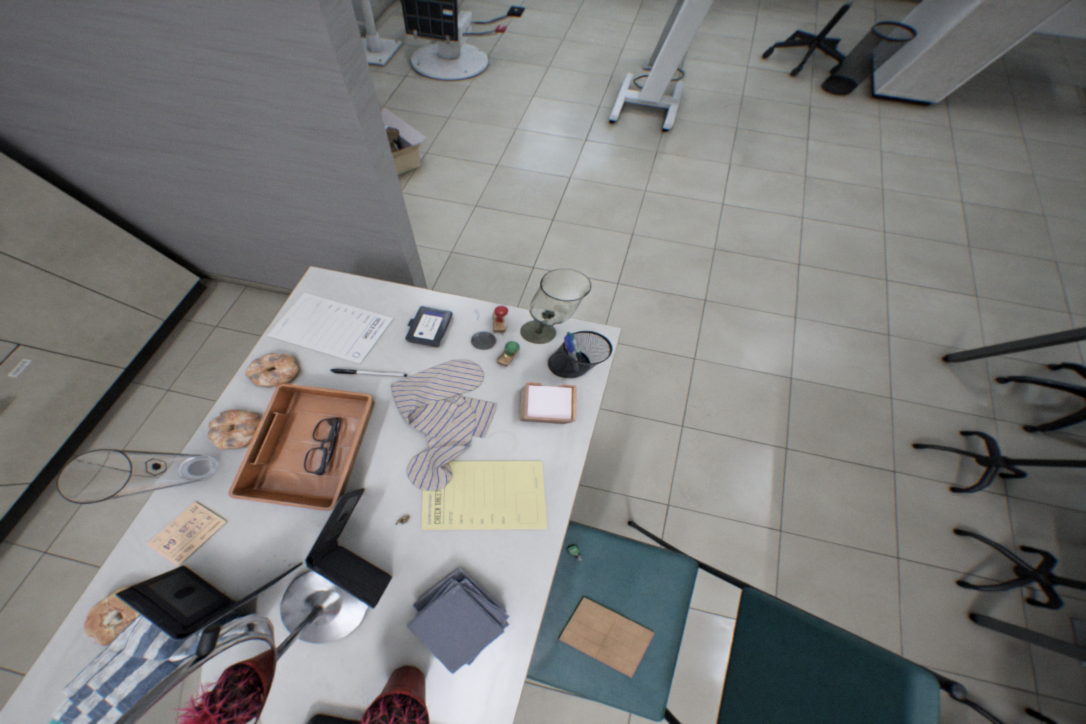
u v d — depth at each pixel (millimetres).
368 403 501
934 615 1088
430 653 432
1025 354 1423
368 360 573
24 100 677
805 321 1464
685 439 1277
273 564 465
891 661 395
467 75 2001
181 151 722
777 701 467
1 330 904
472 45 2099
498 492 500
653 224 1644
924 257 1595
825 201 1712
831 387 1359
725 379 1365
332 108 541
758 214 1675
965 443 1286
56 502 1171
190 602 412
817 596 1103
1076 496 1224
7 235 852
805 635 475
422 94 1962
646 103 1898
